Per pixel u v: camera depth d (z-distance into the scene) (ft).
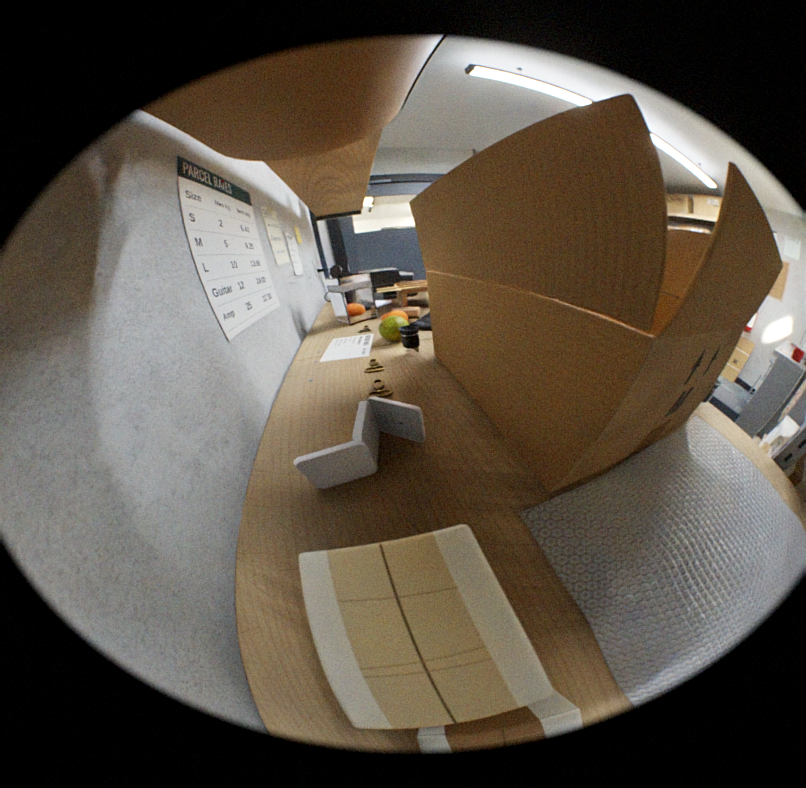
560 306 0.434
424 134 3.132
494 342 0.768
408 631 0.170
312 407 1.169
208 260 0.756
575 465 0.535
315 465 0.655
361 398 1.199
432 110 1.861
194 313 0.710
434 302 1.218
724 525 0.316
